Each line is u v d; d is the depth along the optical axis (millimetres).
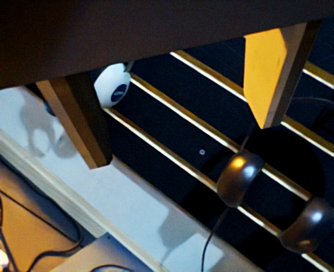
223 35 73
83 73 106
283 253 553
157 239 682
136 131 636
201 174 605
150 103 605
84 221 719
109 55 70
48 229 674
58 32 64
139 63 598
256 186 550
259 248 569
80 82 96
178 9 65
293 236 435
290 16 72
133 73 607
